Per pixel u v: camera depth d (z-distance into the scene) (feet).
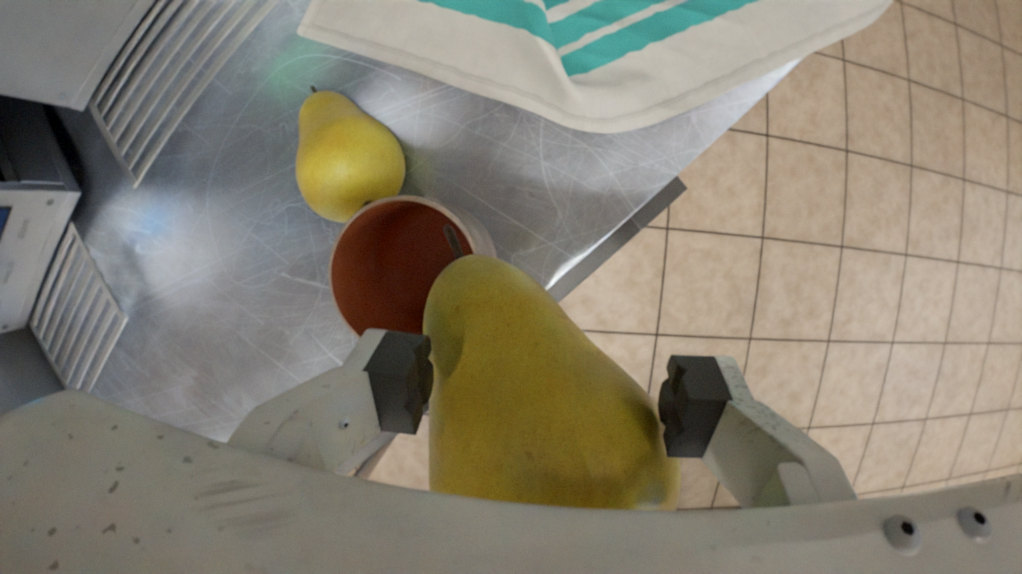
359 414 0.276
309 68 0.902
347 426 0.266
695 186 3.650
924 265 3.469
